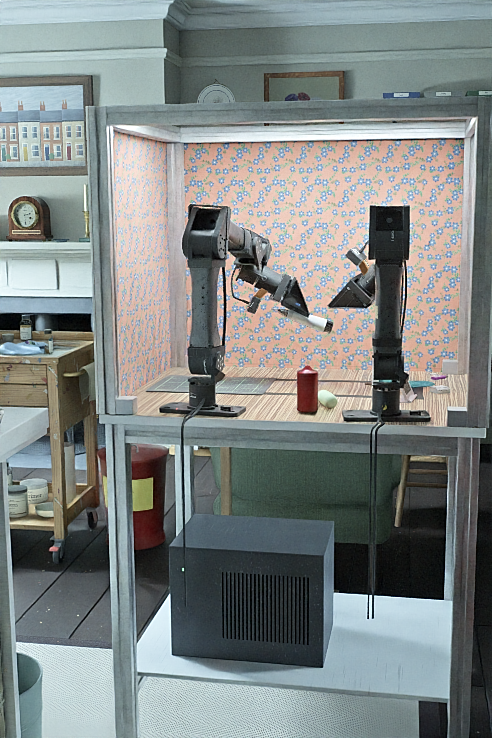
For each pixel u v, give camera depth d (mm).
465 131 2455
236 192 2650
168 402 2252
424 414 2062
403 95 4899
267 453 3264
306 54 5131
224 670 2291
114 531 2186
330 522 2482
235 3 5001
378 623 2541
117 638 2232
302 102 1933
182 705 2571
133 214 2345
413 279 2603
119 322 2259
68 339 3874
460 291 2547
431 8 4959
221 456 3049
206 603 2326
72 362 3650
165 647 2412
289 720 2494
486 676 2729
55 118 5070
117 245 2229
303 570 2265
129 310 2333
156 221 2546
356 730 2445
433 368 2635
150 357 2523
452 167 2533
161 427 2121
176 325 2717
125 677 2246
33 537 3887
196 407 2086
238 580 2300
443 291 2594
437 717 2506
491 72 5011
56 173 5114
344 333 2663
